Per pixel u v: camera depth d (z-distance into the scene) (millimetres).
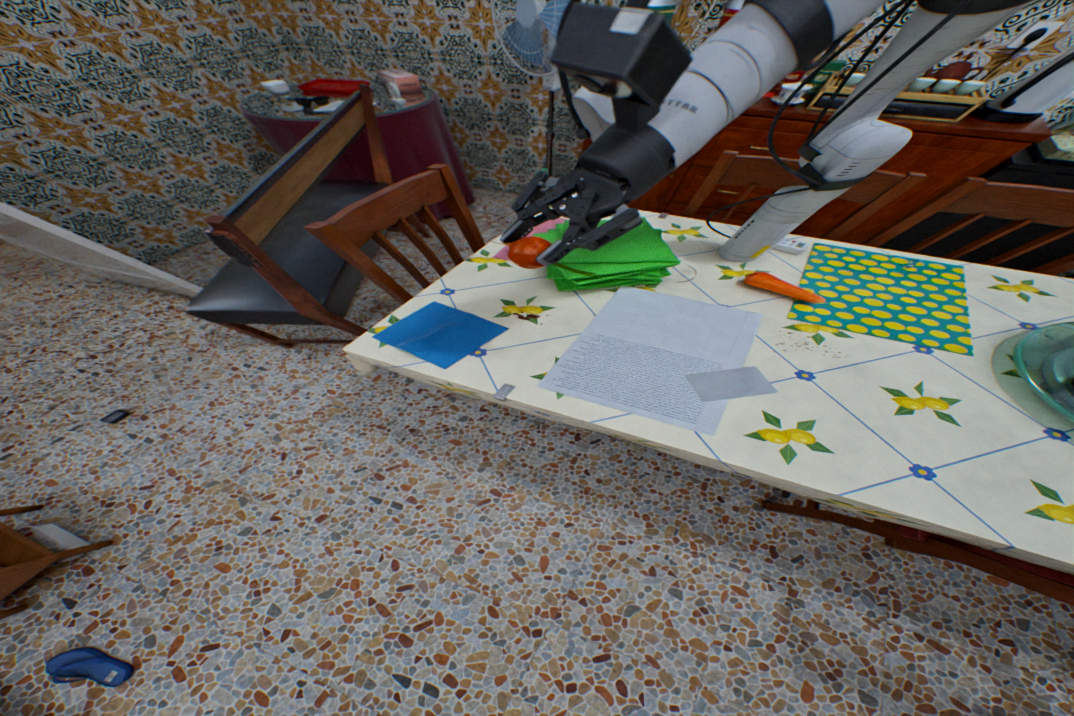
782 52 199
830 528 968
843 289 644
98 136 1363
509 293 645
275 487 1048
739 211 1495
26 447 1134
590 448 1121
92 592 883
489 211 2072
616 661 794
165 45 1357
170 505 1016
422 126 1441
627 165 240
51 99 1224
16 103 1174
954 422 472
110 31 1236
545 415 571
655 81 176
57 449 1129
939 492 413
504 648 810
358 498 1026
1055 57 964
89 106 1300
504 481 1055
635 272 595
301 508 1009
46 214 1379
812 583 887
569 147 1752
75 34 1183
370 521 986
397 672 784
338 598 872
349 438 1148
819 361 539
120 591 884
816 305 617
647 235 639
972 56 921
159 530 974
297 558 928
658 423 473
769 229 591
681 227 784
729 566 911
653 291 646
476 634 826
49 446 1135
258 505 1015
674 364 536
